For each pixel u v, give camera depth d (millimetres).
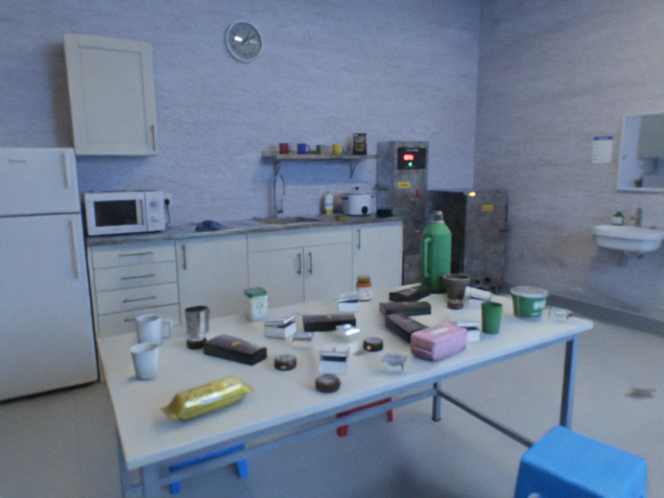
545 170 4358
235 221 3674
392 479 2000
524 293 1731
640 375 2962
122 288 2915
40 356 2698
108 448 2243
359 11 4124
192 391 1079
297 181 4058
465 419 2468
